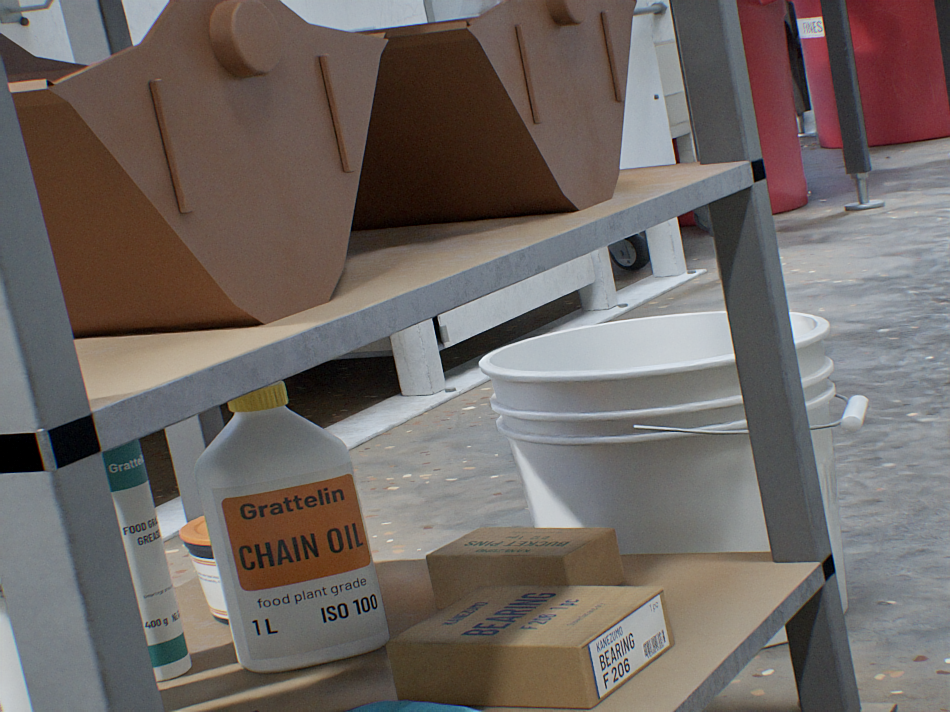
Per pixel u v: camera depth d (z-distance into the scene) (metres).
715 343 2.114
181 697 1.536
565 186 1.380
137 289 1.029
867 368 3.182
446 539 2.473
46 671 0.862
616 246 4.590
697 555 1.736
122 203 0.976
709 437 1.875
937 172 5.796
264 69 1.041
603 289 4.026
